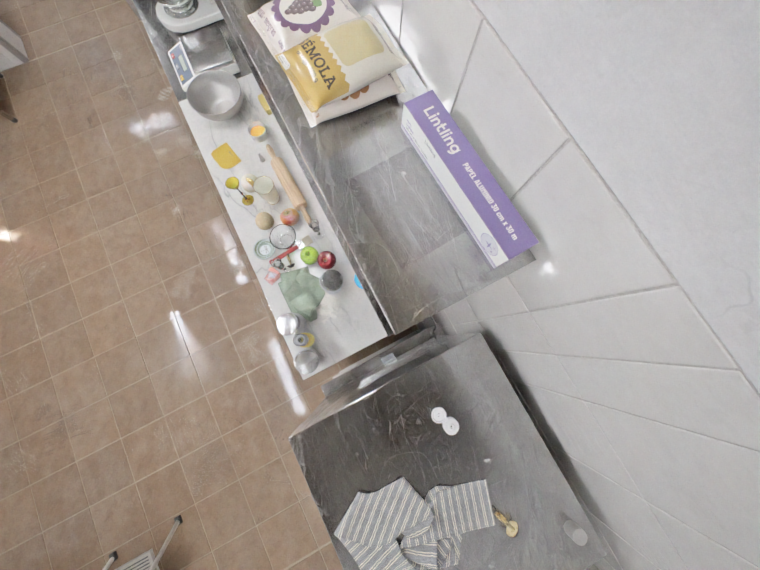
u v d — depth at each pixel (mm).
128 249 2198
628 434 499
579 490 802
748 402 299
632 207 319
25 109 2421
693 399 355
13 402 1972
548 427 797
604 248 371
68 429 1945
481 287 490
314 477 710
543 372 675
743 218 241
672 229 293
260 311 2122
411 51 561
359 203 516
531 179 434
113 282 2146
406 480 707
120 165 2335
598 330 449
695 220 272
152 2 1543
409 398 750
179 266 2179
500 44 373
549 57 326
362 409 743
